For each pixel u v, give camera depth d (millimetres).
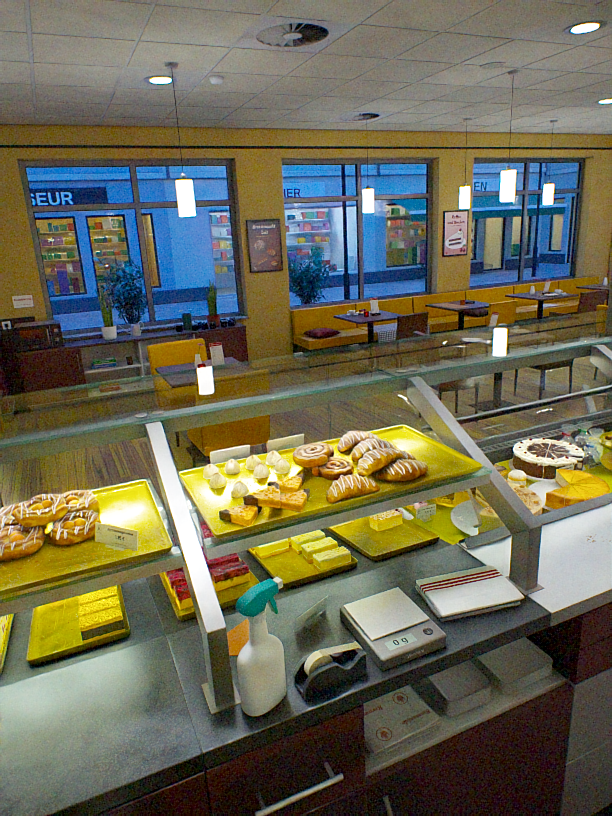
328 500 1333
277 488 1334
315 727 1142
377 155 7613
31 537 1191
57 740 1088
